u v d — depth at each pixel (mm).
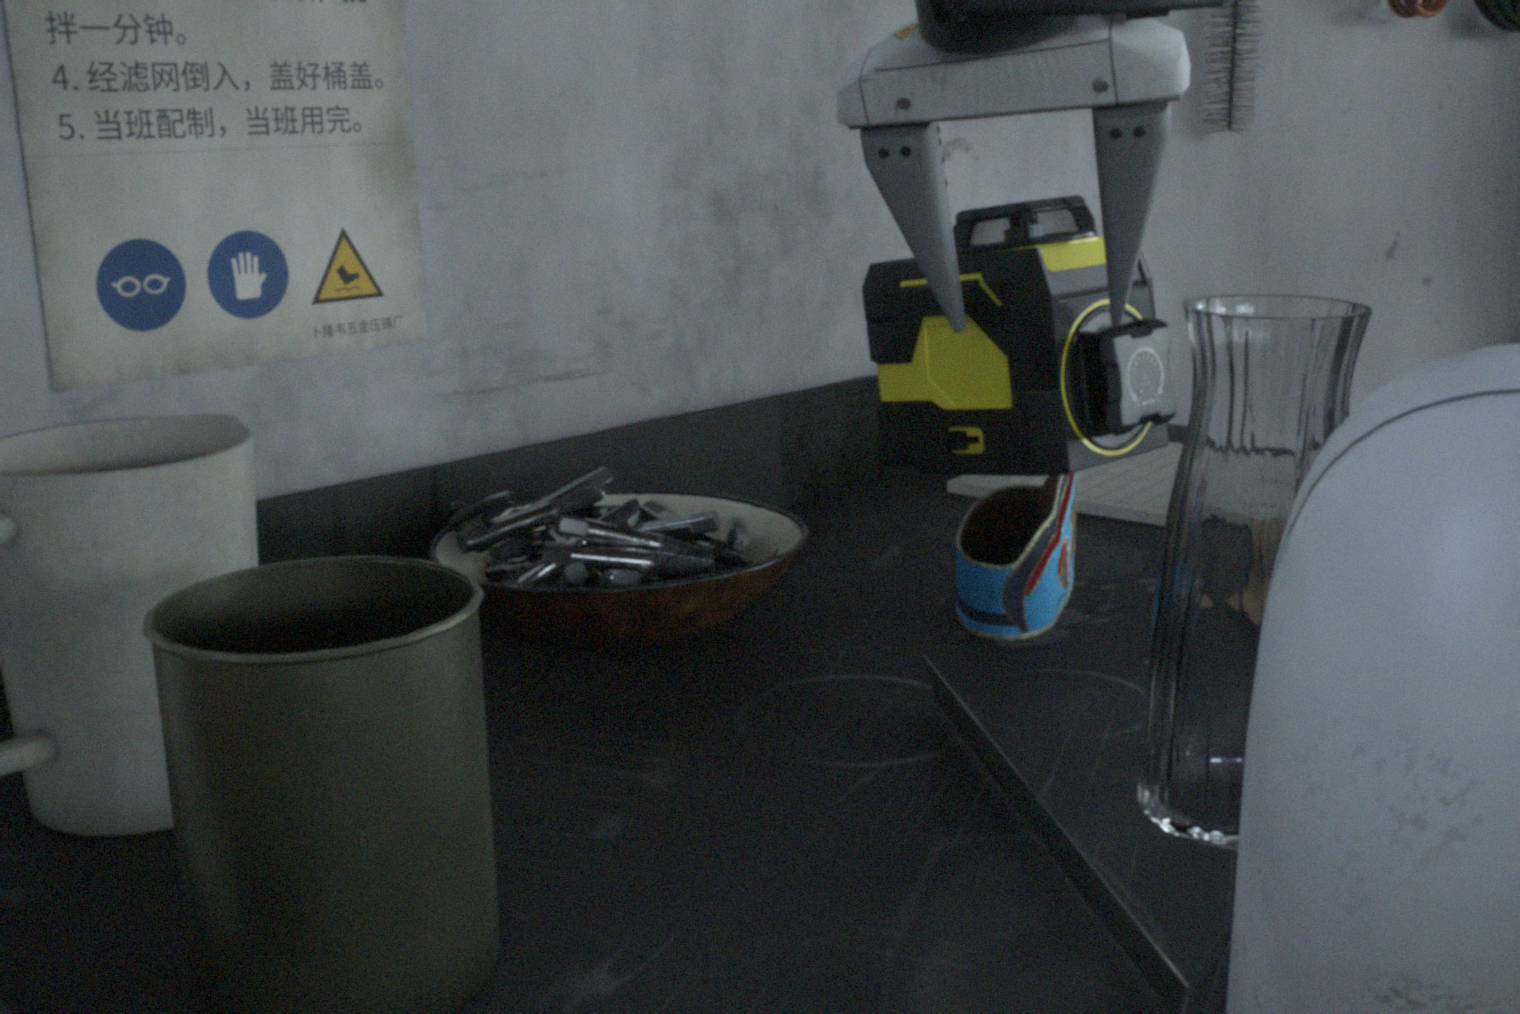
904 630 867
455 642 492
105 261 769
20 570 605
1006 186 1273
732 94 1045
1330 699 189
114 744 624
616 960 541
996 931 556
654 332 1031
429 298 905
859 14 1119
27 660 618
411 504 902
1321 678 191
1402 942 185
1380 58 1709
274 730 464
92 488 594
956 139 1219
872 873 599
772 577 823
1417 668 179
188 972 538
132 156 770
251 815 472
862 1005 513
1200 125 1469
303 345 852
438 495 914
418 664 478
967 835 628
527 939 556
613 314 1004
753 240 1081
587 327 990
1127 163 598
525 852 620
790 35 1074
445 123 893
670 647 846
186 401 811
